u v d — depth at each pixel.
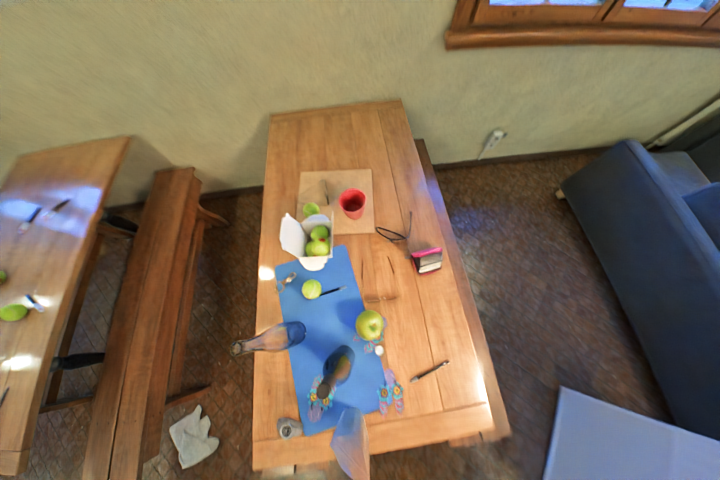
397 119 1.048
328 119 1.054
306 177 0.912
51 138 1.021
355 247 0.791
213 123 1.129
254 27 0.779
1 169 1.118
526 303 1.404
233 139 1.248
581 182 1.482
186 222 1.221
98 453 0.762
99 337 1.337
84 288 1.328
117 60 0.786
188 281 1.307
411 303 0.712
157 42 0.763
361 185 0.893
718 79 1.230
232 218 1.679
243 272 1.509
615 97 1.315
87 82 0.831
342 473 1.078
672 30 0.905
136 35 0.729
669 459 0.641
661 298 1.098
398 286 0.735
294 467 0.764
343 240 0.803
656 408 1.144
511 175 1.810
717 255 0.901
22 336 0.669
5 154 1.038
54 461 1.060
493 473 1.064
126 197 1.574
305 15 0.770
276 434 0.576
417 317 0.695
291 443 0.568
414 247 0.789
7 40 0.637
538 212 1.668
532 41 0.929
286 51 0.872
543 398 1.193
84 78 0.815
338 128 1.028
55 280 0.750
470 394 0.609
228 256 1.556
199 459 1.075
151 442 0.827
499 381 1.234
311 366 0.641
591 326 1.337
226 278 1.494
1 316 0.638
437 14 0.821
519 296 1.421
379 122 1.041
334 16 0.786
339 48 0.892
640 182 1.138
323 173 0.919
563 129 1.556
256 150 1.356
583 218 1.500
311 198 0.871
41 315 0.698
